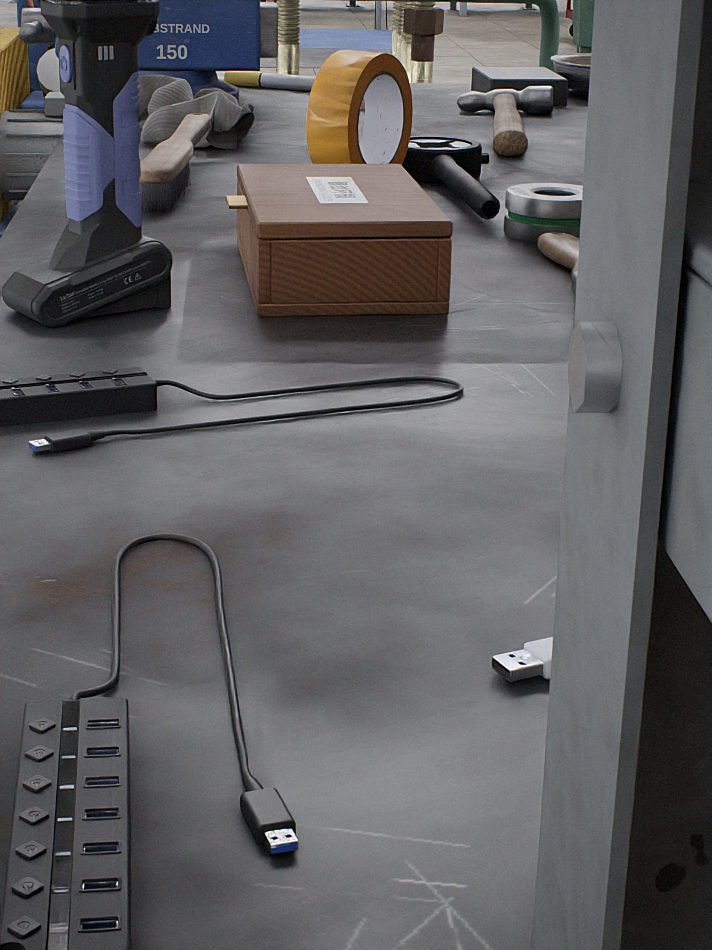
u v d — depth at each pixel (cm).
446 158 138.3
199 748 50.3
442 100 190.6
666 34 15.2
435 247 97.9
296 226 96.4
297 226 96.4
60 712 49.3
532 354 91.7
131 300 97.9
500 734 51.4
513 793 48.2
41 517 67.6
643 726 21.1
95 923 39.7
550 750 21.0
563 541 20.1
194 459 74.5
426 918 42.3
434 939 41.5
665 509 16.5
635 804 21.5
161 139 154.5
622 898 17.9
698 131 18.5
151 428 77.5
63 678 54.4
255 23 177.7
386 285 98.3
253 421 79.4
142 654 56.1
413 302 98.9
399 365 89.1
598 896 18.3
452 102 189.2
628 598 16.8
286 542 65.6
